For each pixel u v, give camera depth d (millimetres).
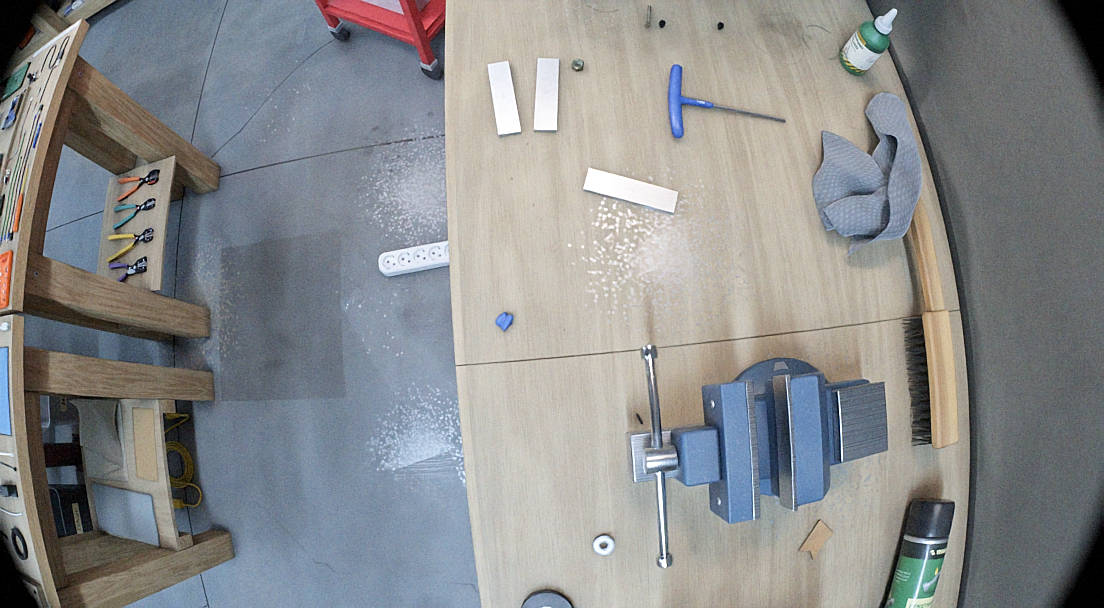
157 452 1121
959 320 564
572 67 609
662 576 525
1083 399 329
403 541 1381
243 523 1381
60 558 630
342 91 1592
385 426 1432
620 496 539
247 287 1494
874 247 579
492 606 520
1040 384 408
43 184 723
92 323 1056
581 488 541
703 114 604
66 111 768
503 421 552
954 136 533
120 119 986
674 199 581
